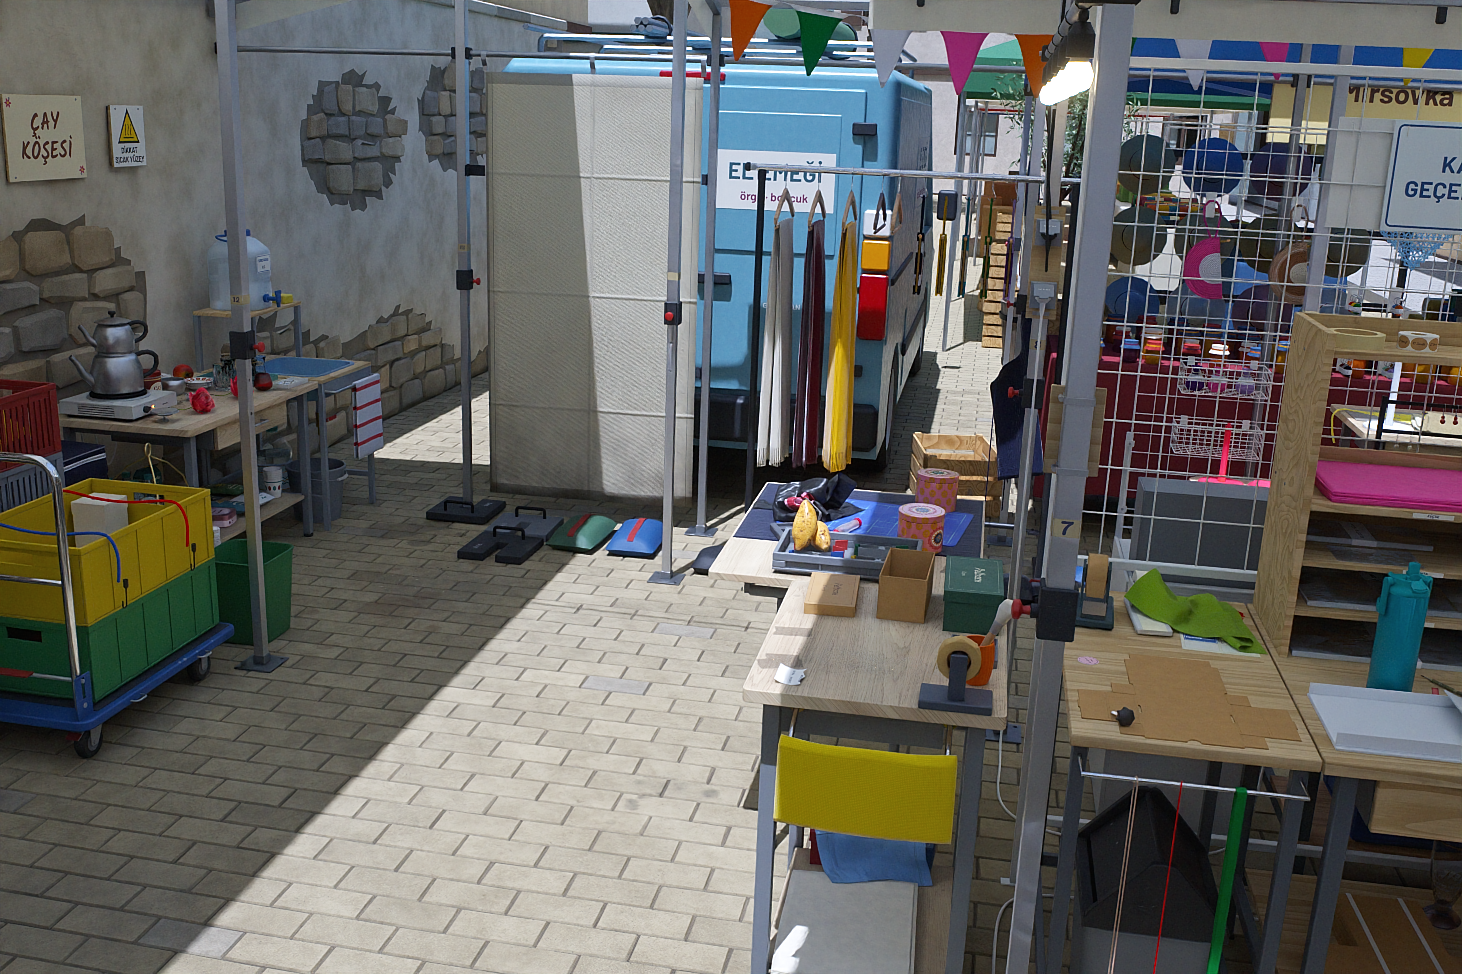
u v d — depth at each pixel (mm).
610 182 5354
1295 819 2164
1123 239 7711
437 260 7927
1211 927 2333
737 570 3042
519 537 5413
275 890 2989
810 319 4907
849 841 2811
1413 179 2580
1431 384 5398
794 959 2487
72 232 4750
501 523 5584
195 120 5416
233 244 3825
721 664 4322
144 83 5071
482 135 8499
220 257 5355
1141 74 4883
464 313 5572
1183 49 4284
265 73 5908
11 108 4349
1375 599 2522
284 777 3492
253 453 4003
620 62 5728
